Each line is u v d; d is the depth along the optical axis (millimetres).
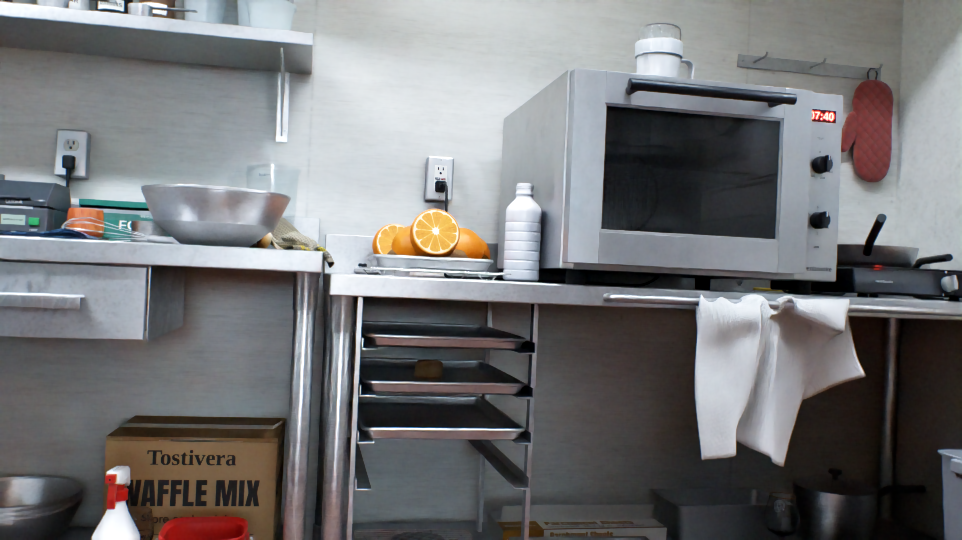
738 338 1657
